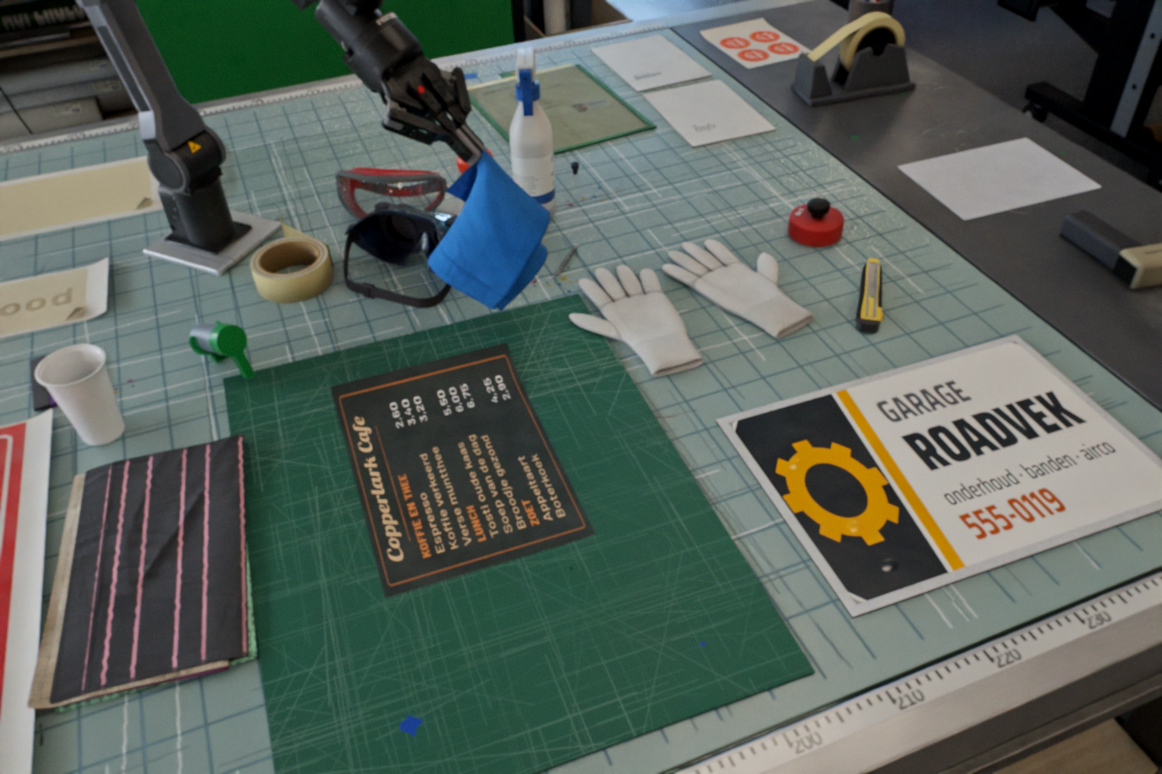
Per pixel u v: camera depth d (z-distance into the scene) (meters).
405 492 1.005
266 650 0.867
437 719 0.811
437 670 0.846
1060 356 1.140
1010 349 1.147
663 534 0.953
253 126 1.661
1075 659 0.838
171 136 1.254
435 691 0.831
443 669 0.846
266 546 0.957
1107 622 0.864
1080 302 1.217
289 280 1.247
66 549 0.960
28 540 0.973
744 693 0.820
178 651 0.858
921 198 1.416
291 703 0.826
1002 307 1.214
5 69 3.451
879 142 1.548
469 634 0.873
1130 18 2.975
